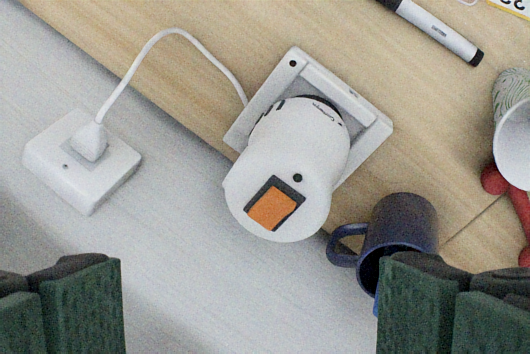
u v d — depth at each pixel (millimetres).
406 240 410
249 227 375
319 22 424
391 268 92
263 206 350
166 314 377
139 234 416
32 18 528
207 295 412
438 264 82
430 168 462
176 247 429
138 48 496
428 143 449
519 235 464
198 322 388
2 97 424
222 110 503
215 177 522
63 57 514
